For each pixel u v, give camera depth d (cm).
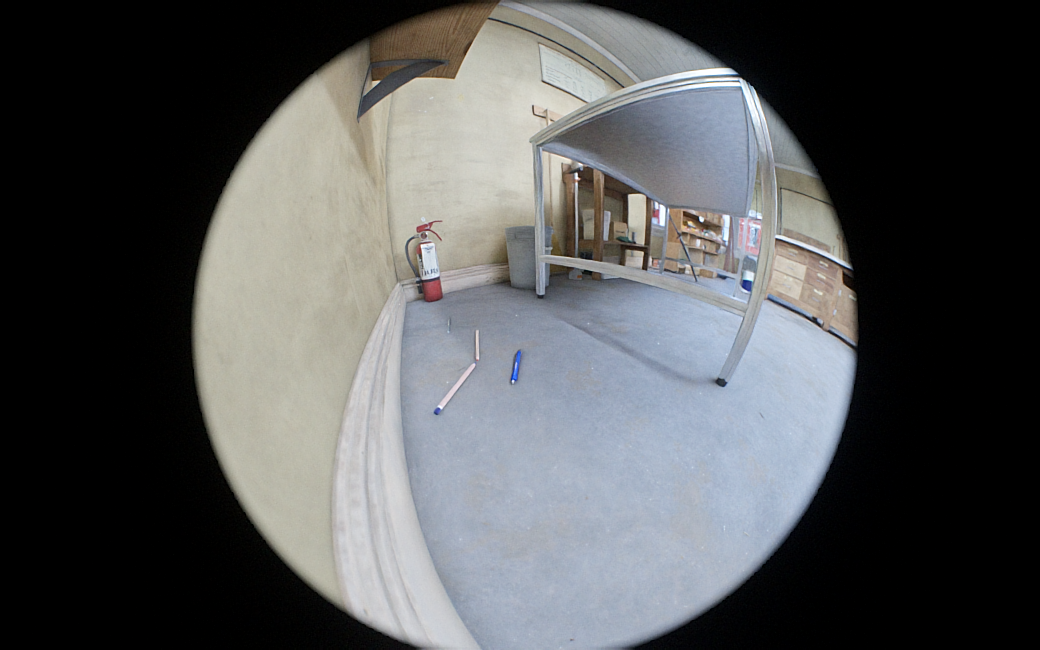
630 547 11.2
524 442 27.6
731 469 14.5
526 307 83.1
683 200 106.4
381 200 59.9
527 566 11.0
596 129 45.3
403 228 87.2
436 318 76.3
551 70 65.8
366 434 16.1
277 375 6.4
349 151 18.3
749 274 128.5
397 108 47.4
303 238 10.9
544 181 118.2
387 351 37.7
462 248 111.1
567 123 42.9
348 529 5.4
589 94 90.5
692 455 19.9
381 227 60.5
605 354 48.8
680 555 7.6
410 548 9.2
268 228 5.0
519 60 53.2
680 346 49.3
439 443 26.8
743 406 24.0
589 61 61.7
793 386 20.1
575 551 12.3
